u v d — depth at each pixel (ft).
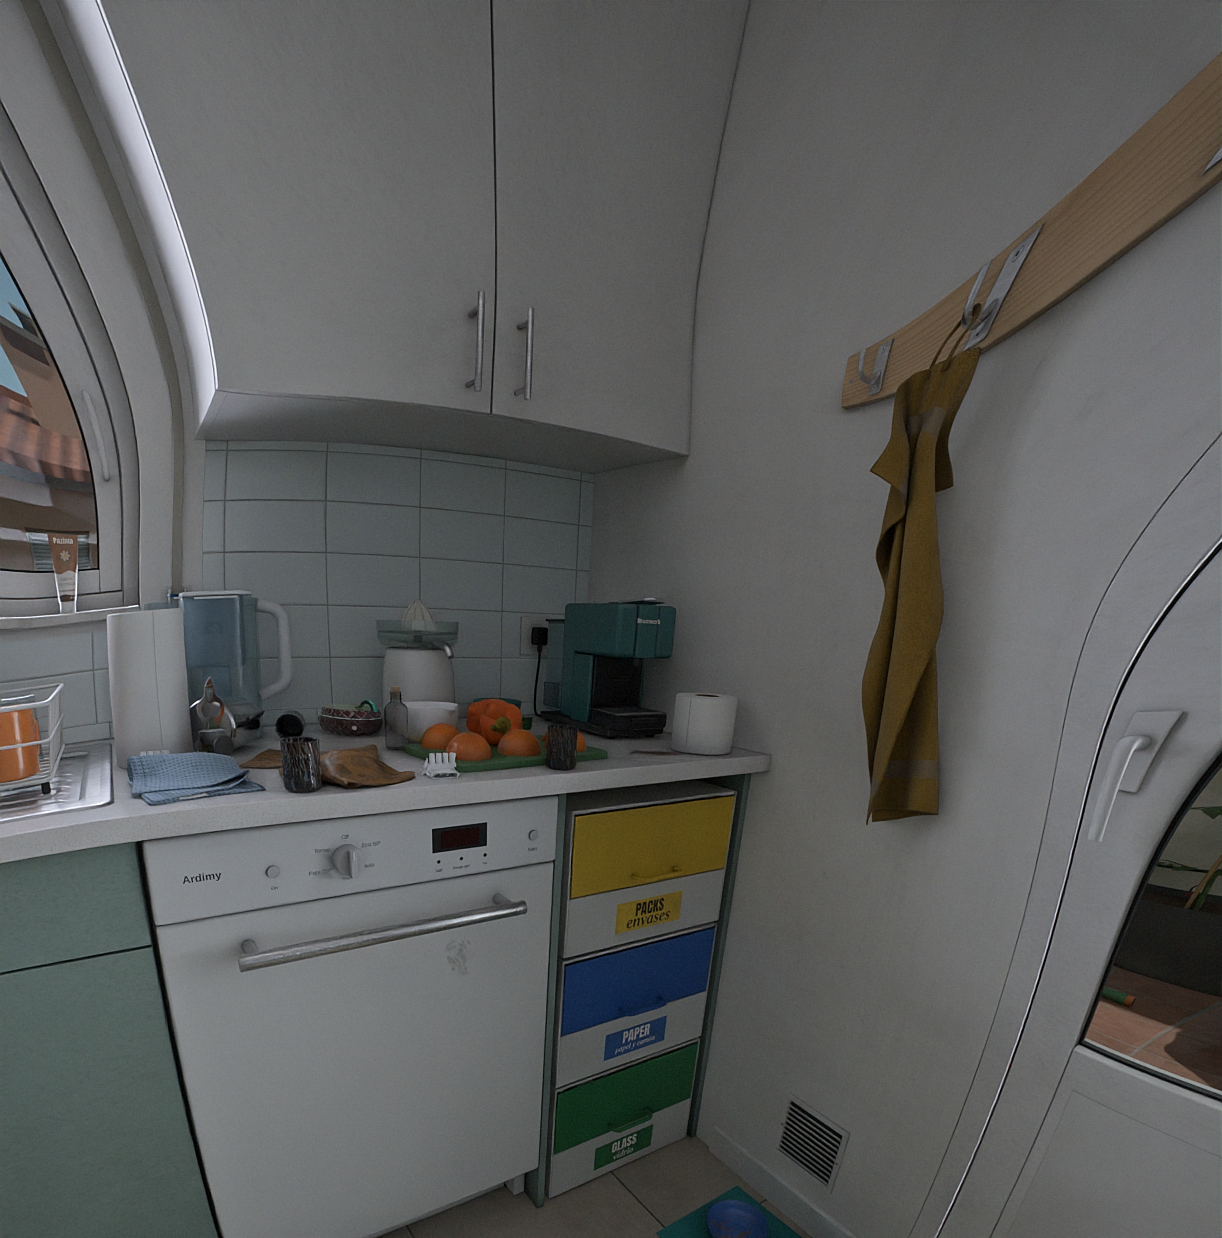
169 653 3.096
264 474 3.956
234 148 2.700
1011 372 2.677
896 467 2.754
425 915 3.377
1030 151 2.743
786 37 3.478
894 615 3.111
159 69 2.616
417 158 2.976
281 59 2.748
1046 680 2.703
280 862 2.906
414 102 2.950
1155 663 2.415
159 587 3.895
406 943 3.373
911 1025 3.641
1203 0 2.563
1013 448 2.664
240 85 2.701
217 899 2.818
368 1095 3.552
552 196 3.289
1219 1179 2.572
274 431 3.674
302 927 3.066
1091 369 2.533
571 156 3.301
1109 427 2.487
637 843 4.021
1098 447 2.499
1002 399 2.692
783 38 3.489
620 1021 4.461
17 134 3.331
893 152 3.061
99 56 2.885
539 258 3.326
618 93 3.369
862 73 3.197
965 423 2.787
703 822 4.253
